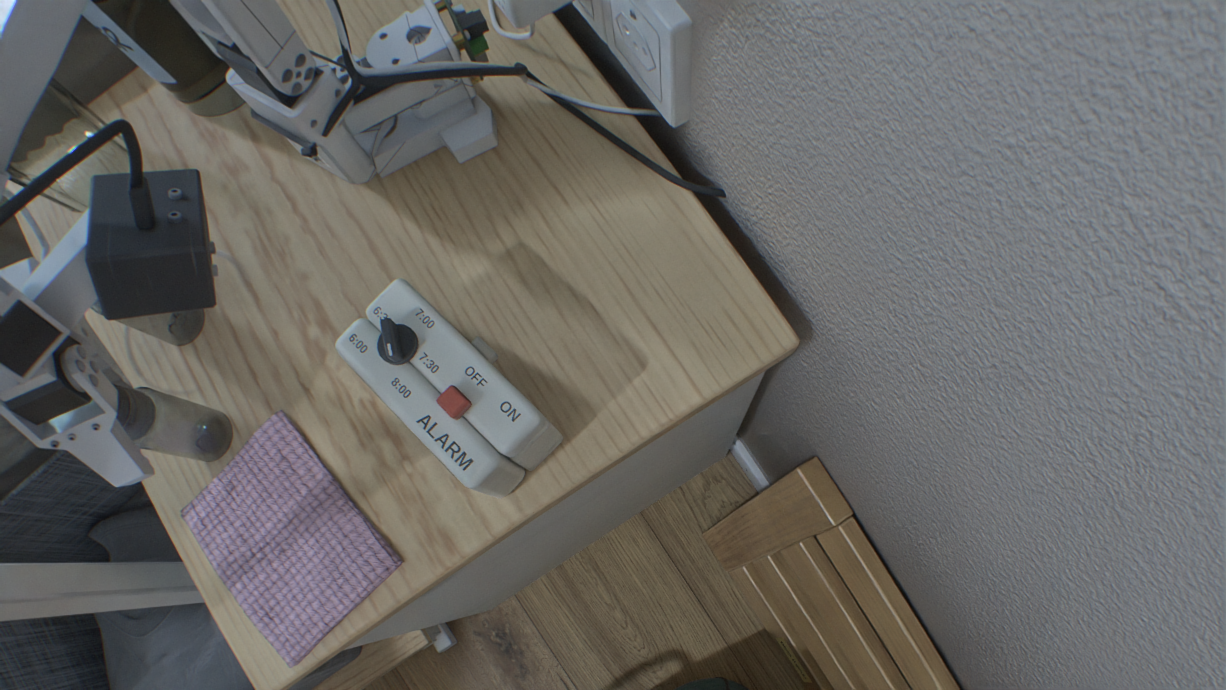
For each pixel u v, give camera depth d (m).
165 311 0.265
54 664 0.702
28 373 0.253
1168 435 0.200
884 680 0.709
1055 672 0.397
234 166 0.420
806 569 0.726
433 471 0.418
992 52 0.169
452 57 0.349
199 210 0.263
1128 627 0.289
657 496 0.915
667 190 0.419
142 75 0.420
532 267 0.419
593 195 0.419
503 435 0.346
